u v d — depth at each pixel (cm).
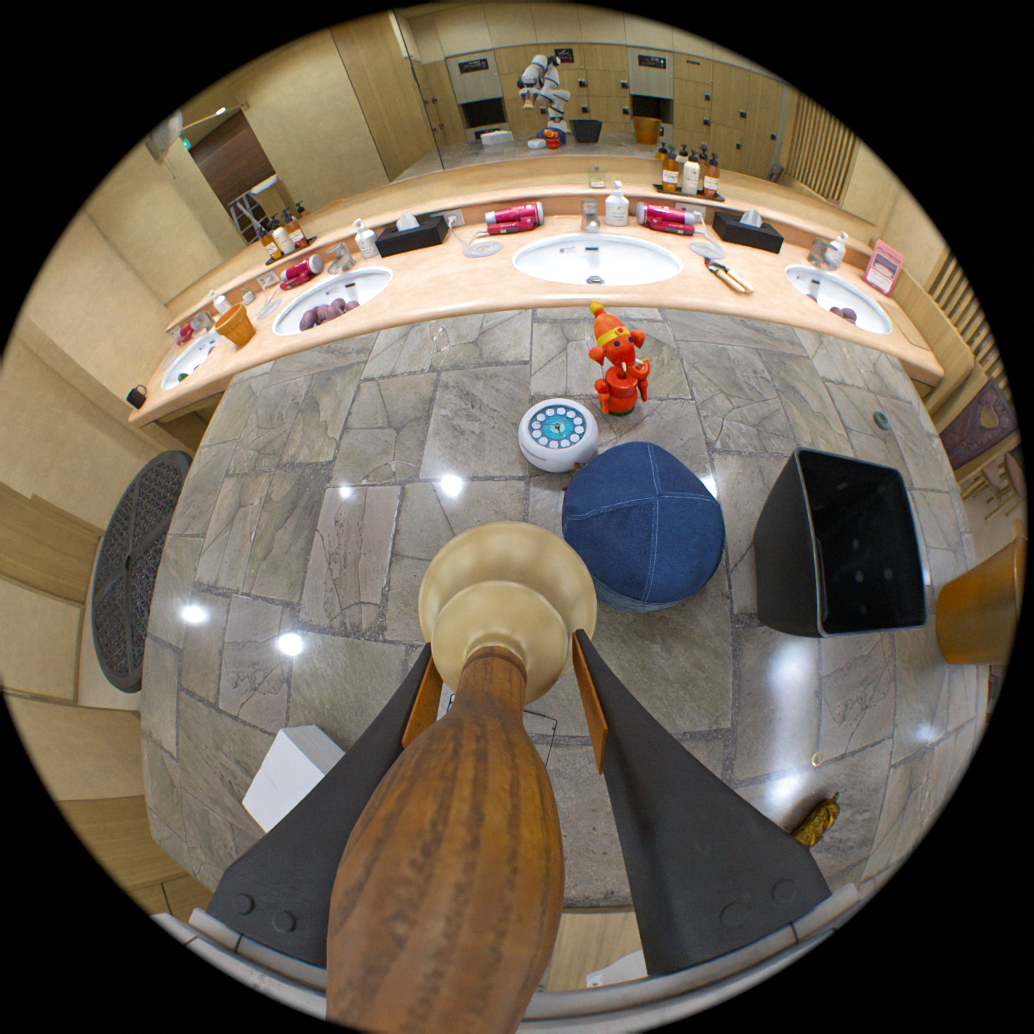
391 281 91.1
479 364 59.1
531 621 10.1
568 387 54.0
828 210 60.6
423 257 94.5
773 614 30.5
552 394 53.9
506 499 48.4
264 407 67.8
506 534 14.9
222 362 98.2
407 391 59.7
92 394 96.1
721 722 33.1
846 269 70.4
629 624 39.7
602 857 29.1
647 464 34.4
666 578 31.2
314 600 47.8
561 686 38.5
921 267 41.4
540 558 13.9
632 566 32.0
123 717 108.8
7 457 48.7
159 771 39.4
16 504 98.4
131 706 128.6
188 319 123.4
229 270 111.9
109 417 115.4
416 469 52.9
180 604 52.7
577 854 29.9
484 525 15.5
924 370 52.4
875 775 22.6
